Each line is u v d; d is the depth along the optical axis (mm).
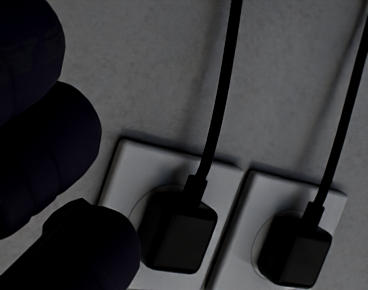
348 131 438
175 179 371
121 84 348
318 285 470
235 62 378
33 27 70
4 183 80
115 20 335
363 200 466
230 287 416
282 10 383
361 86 431
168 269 358
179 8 350
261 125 401
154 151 359
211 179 383
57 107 87
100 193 361
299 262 404
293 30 391
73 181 90
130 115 356
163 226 349
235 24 347
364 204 467
